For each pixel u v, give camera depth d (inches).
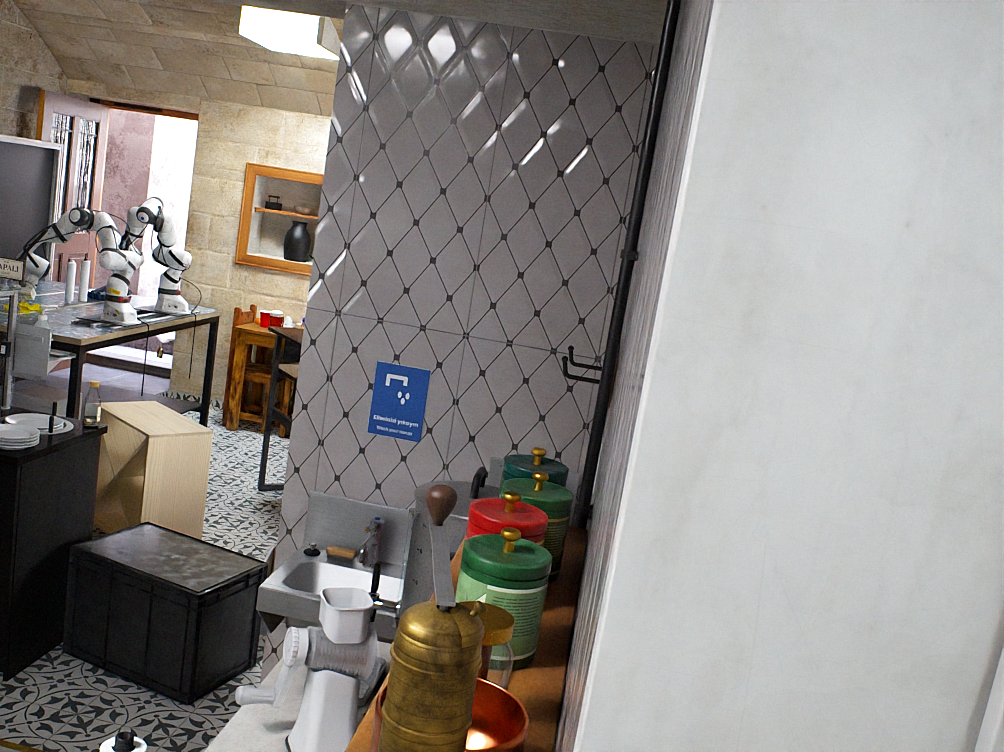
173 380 293.87
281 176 279.31
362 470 101.98
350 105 96.63
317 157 277.95
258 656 145.77
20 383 249.12
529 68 93.71
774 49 12.33
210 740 121.90
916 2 12.02
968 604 13.00
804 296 12.72
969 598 12.99
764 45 12.34
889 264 12.52
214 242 285.86
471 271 97.35
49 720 120.12
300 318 285.53
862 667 13.33
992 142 12.13
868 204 12.45
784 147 12.49
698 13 20.18
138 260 208.59
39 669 131.54
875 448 12.88
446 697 23.19
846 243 12.55
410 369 99.51
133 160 321.73
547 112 94.08
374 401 100.53
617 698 13.88
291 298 285.07
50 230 207.91
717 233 12.76
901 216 12.41
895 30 12.10
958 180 12.25
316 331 100.49
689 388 13.11
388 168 97.02
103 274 327.66
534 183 95.24
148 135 320.76
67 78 284.72
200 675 130.43
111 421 186.26
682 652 13.65
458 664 23.14
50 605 134.78
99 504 187.55
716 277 12.85
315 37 250.64
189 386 293.44
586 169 94.35
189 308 249.66
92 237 301.28
